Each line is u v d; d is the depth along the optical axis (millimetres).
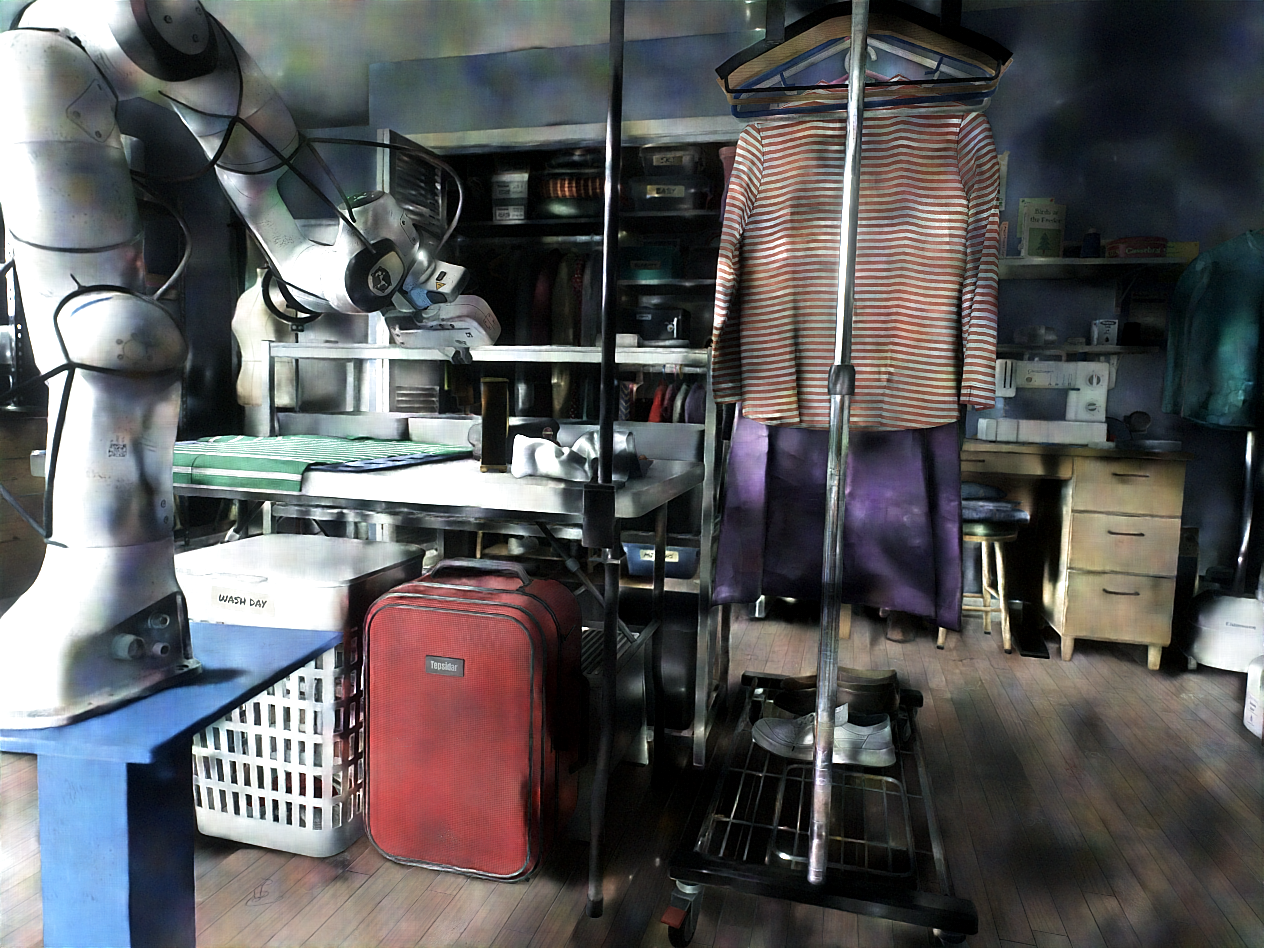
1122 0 3021
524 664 1315
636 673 1815
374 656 1382
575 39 3517
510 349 1946
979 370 1471
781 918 1365
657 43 3484
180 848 886
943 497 1642
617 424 2286
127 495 793
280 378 4239
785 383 1578
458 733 1346
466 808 1355
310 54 3759
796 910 1388
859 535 1695
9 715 700
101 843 810
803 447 1714
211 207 4904
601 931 1319
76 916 820
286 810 1502
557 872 1478
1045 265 2857
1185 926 1376
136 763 813
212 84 894
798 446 1717
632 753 1909
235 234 5049
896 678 1987
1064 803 1790
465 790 1353
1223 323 2597
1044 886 1479
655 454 1879
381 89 3840
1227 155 2971
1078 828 1686
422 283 1211
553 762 1379
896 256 1512
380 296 1128
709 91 3442
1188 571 3106
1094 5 3046
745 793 1793
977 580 3308
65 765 807
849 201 1154
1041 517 3138
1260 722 2171
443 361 3917
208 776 1620
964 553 3314
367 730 1399
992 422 2899
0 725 694
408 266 1185
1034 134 3132
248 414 4831
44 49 729
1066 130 3102
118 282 828
